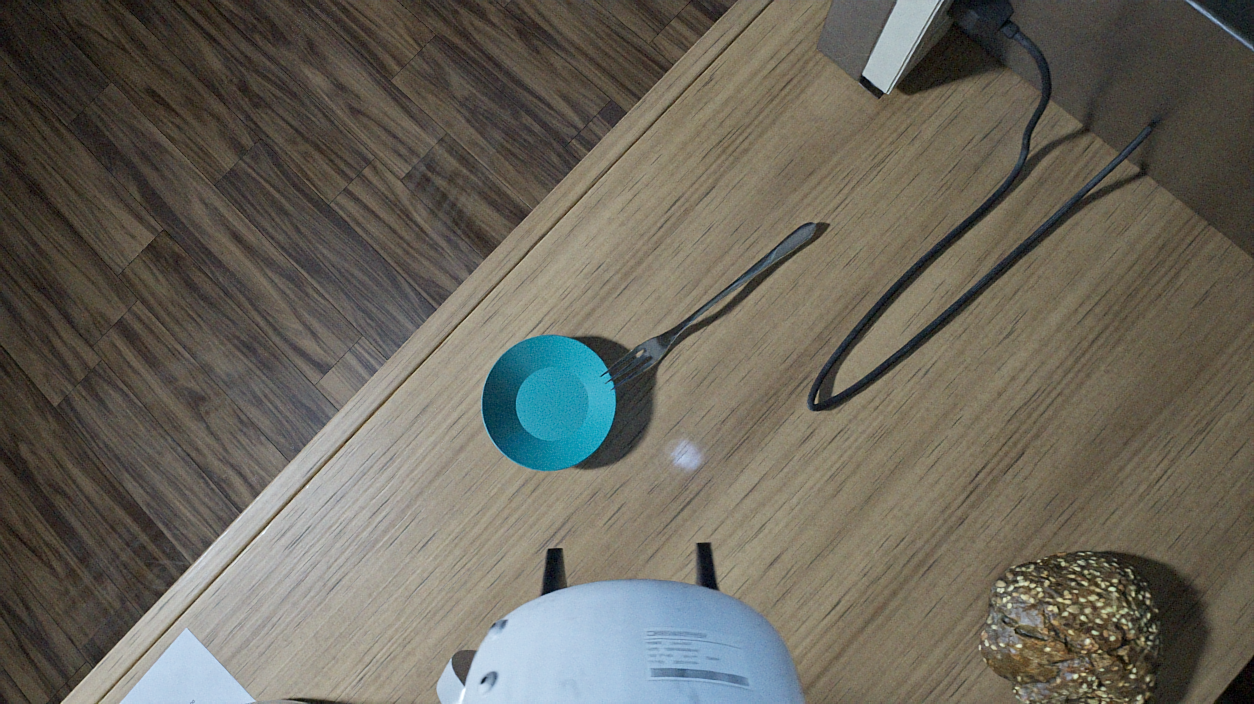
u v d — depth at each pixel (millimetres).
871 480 484
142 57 1596
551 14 1534
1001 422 483
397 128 1525
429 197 1498
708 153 524
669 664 126
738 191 518
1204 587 459
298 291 1491
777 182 517
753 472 491
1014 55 501
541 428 500
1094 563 445
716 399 499
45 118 1594
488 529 499
